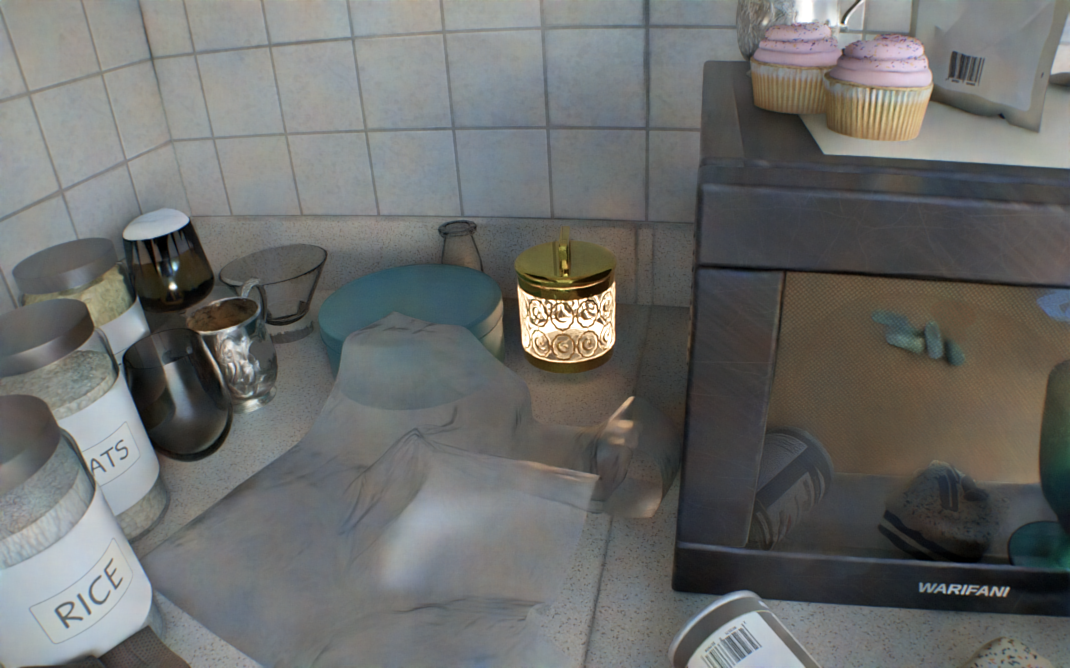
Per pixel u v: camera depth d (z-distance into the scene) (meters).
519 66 0.763
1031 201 0.297
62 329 0.470
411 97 0.805
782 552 0.434
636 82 0.748
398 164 0.853
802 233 0.327
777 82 0.430
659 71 0.737
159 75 0.848
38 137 0.686
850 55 0.373
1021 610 0.420
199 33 0.809
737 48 0.707
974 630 0.437
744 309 0.353
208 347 0.660
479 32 0.752
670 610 0.477
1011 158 0.349
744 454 0.399
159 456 0.649
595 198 0.826
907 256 0.321
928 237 0.314
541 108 0.783
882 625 0.450
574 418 0.676
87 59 0.737
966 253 0.313
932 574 0.418
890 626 0.448
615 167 0.802
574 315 0.707
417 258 0.895
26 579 0.356
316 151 0.864
